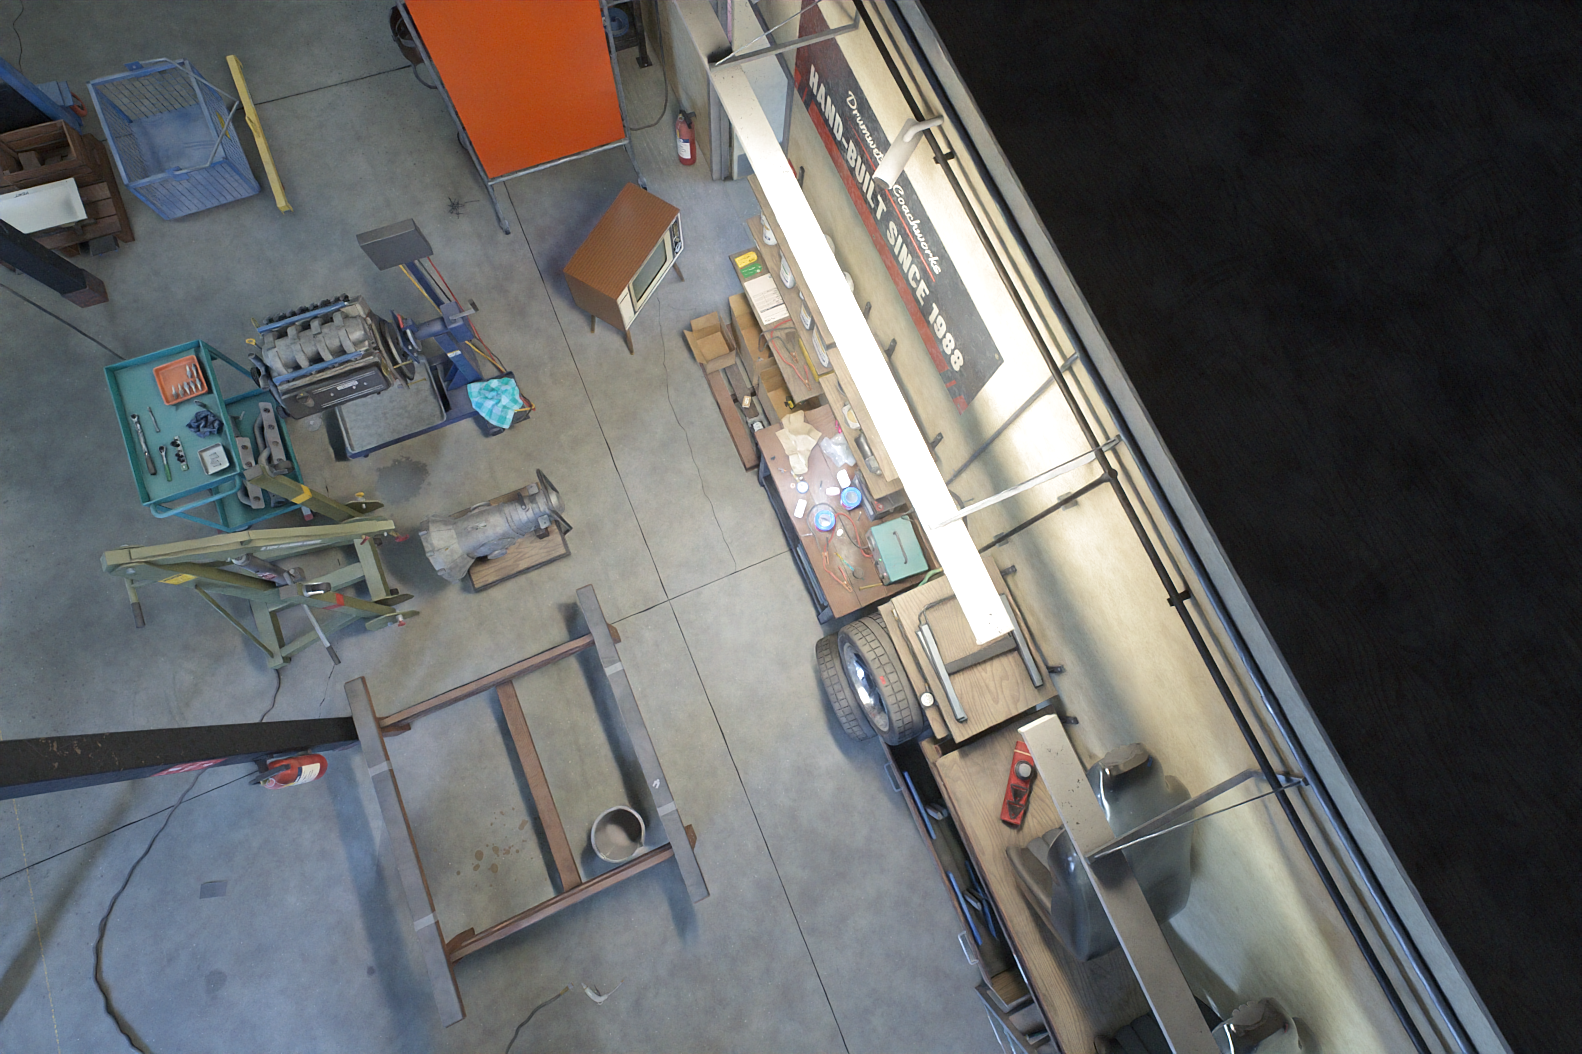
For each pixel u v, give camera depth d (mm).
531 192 5571
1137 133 2269
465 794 4556
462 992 4308
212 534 4794
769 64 4788
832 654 4373
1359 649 1935
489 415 4947
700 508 5106
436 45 4158
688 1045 4339
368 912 4364
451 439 5073
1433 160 2337
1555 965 1790
